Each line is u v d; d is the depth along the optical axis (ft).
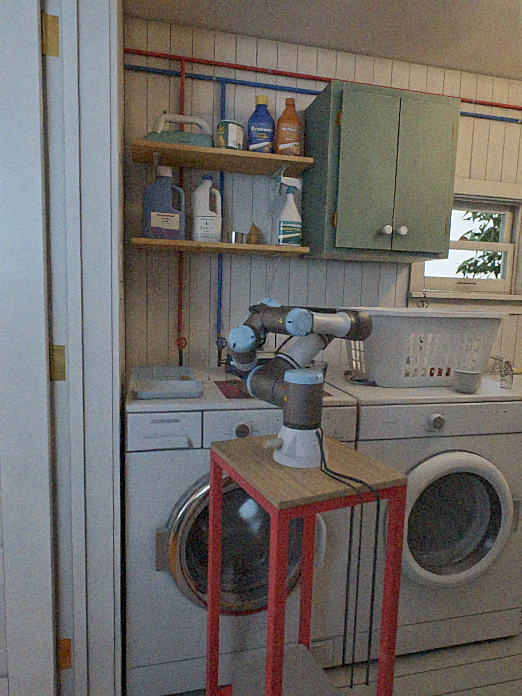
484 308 7.688
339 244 5.904
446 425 4.933
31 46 3.367
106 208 3.742
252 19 5.938
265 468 3.318
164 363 6.610
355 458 3.577
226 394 4.671
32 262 3.544
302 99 6.609
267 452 3.654
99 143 3.672
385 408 4.735
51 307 3.738
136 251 6.334
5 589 3.805
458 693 4.770
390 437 4.791
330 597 4.872
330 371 6.288
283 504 2.813
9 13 3.314
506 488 5.053
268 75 6.458
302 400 3.354
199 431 4.306
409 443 4.868
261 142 6.127
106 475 4.005
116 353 3.915
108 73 3.626
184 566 4.297
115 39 3.623
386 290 7.281
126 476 4.211
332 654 4.987
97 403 3.913
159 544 4.261
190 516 4.237
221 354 6.579
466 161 7.334
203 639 4.589
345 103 5.699
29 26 3.349
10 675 3.900
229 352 5.989
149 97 6.135
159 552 4.270
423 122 5.969
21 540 3.782
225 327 6.753
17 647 3.883
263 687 3.796
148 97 6.133
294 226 5.969
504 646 5.437
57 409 3.844
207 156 5.713
